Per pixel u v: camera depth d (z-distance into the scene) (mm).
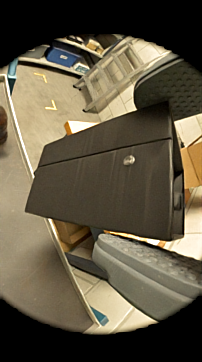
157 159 62
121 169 72
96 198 76
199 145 650
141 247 55
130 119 81
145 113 75
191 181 741
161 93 67
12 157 285
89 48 1433
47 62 1426
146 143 69
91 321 294
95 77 1847
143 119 75
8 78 288
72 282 299
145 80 64
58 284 277
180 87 60
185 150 717
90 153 92
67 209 87
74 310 279
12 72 288
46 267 272
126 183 68
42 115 1352
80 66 1698
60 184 101
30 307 224
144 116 75
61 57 1446
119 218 64
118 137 82
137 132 74
